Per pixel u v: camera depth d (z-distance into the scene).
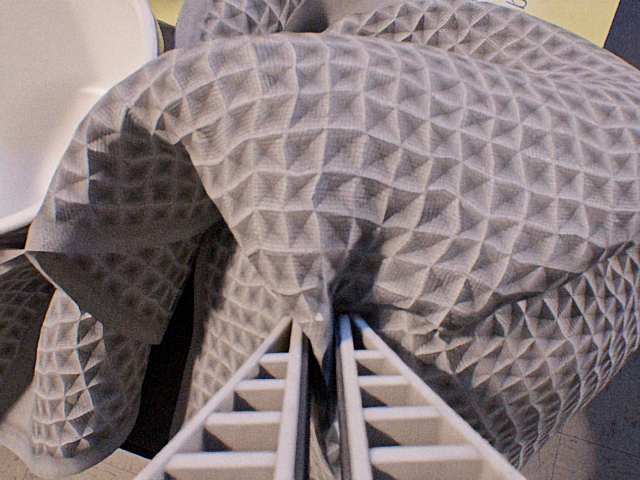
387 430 0.065
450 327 0.088
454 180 0.083
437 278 0.085
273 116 0.078
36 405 0.130
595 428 0.840
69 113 0.172
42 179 0.167
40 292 0.157
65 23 0.159
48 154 0.169
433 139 0.083
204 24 0.135
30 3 0.152
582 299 0.107
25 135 0.171
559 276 0.088
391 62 0.086
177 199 0.112
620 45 0.516
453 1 0.143
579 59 0.128
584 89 0.103
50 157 0.169
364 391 0.072
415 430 0.065
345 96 0.079
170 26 0.189
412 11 0.144
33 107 0.173
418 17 0.144
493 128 0.088
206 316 0.136
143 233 0.110
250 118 0.080
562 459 0.829
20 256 0.124
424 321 0.090
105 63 0.169
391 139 0.080
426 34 0.146
